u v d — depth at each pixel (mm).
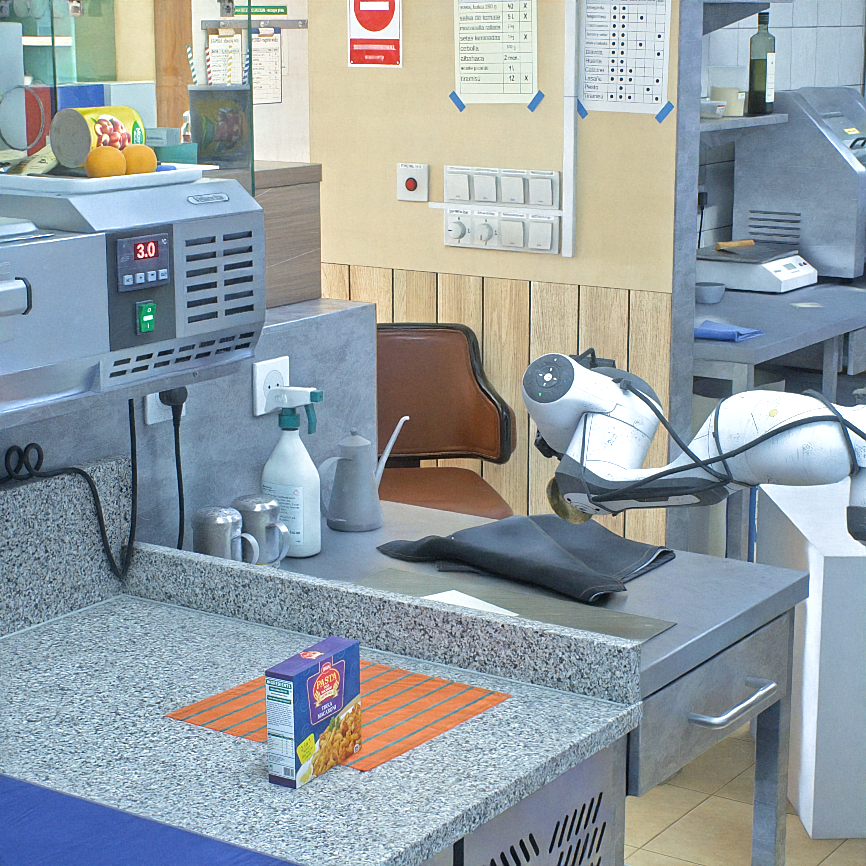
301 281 3285
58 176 2420
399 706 2331
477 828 2116
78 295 2290
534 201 4192
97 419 2747
